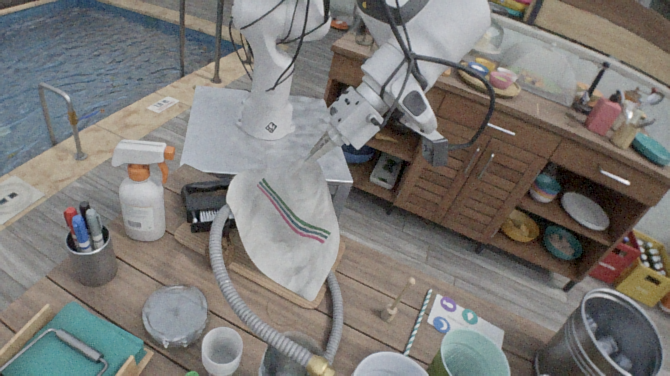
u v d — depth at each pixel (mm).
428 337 606
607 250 1517
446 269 1746
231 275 640
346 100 521
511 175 1541
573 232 1881
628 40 1592
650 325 491
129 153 555
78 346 453
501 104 1389
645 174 1270
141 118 2304
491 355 480
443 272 1729
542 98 1535
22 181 1727
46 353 450
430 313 642
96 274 560
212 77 2892
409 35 462
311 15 893
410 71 441
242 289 623
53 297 552
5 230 1503
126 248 647
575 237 1841
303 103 1314
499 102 1390
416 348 587
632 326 517
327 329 591
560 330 547
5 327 501
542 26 1761
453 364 529
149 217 624
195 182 756
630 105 1289
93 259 537
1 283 1319
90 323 493
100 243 550
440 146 533
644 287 1711
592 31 1659
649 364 459
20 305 531
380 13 476
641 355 488
